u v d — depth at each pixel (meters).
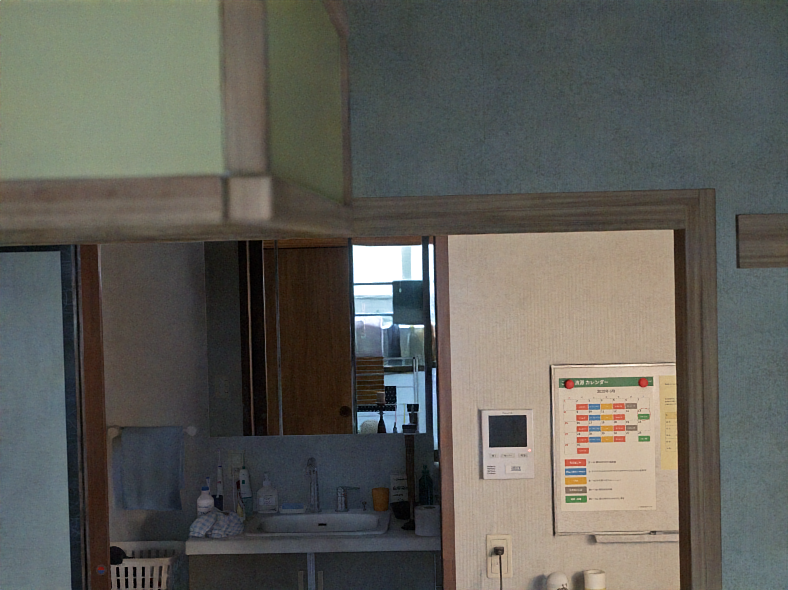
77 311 2.155
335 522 5.527
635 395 3.756
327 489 5.671
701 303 2.057
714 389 2.060
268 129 0.518
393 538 5.090
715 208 2.051
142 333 5.676
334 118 0.928
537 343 3.773
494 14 2.060
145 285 5.668
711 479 2.065
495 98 2.064
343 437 5.662
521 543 3.793
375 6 2.066
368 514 5.512
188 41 0.515
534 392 3.778
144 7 0.515
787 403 2.065
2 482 2.136
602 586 3.691
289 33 0.656
